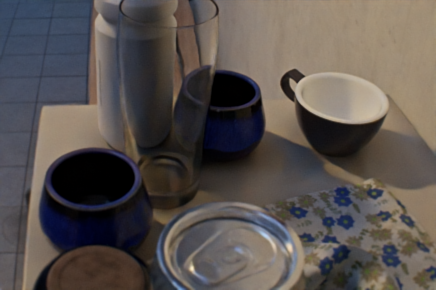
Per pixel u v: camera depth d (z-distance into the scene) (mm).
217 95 599
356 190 530
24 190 1765
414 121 645
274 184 533
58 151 546
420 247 456
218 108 519
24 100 2216
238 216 253
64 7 3024
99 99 537
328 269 397
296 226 483
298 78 602
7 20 2834
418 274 434
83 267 345
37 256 425
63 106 614
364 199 519
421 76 629
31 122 2093
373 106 590
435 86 600
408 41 656
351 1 813
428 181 550
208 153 532
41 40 2673
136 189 414
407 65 660
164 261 221
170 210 490
